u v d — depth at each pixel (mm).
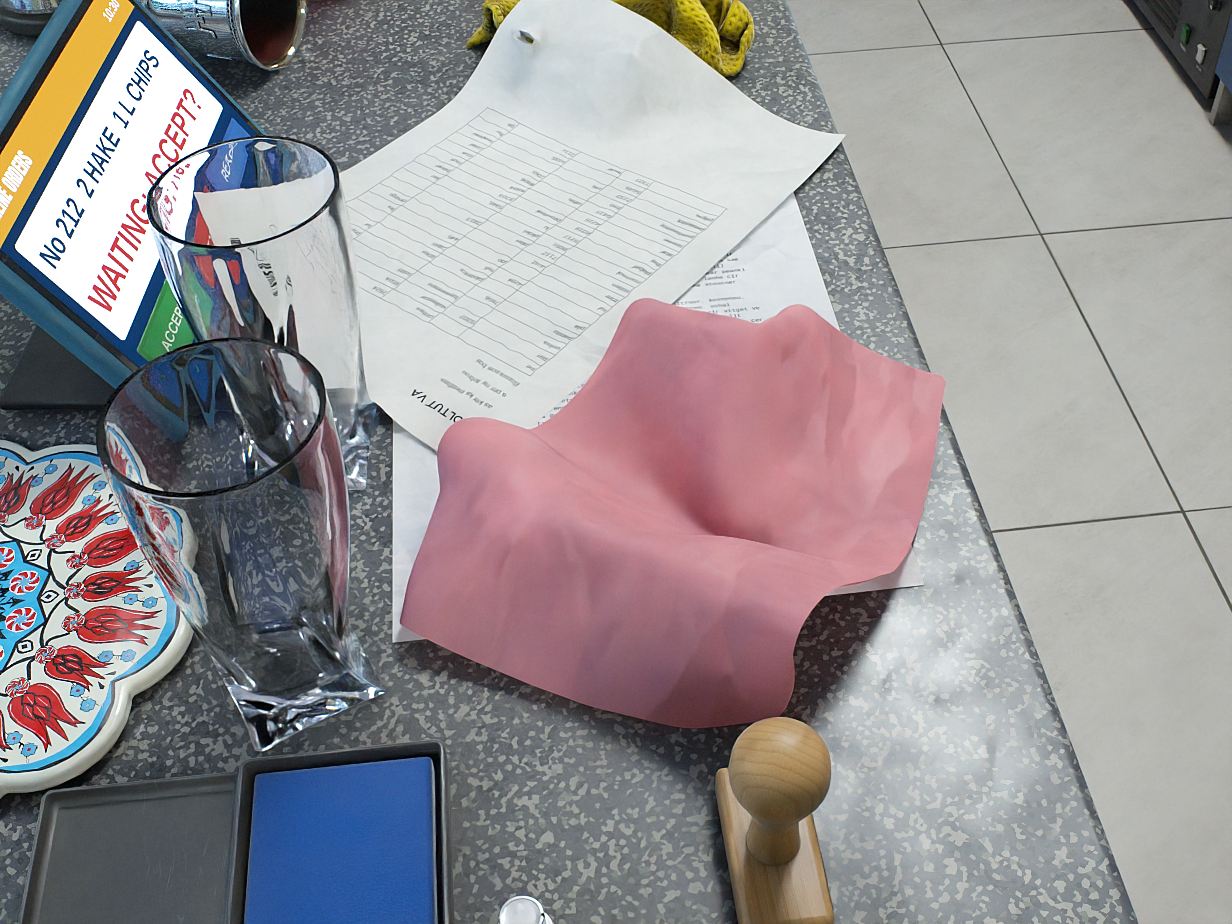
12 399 641
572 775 505
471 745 515
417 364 659
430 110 813
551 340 668
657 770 506
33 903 472
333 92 830
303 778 492
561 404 638
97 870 482
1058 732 511
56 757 504
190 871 481
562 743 515
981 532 578
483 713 525
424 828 477
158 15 827
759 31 862
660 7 833
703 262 704
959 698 523
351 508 599
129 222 621
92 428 638
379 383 649
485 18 847
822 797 428
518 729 520
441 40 868
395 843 474
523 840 488
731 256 709
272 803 486
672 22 832
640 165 766
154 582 559
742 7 828
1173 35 2551
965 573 564
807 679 531
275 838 476
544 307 685
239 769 494
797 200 740
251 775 500
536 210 740
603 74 784
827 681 530
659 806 495
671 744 513
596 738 516
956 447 613
